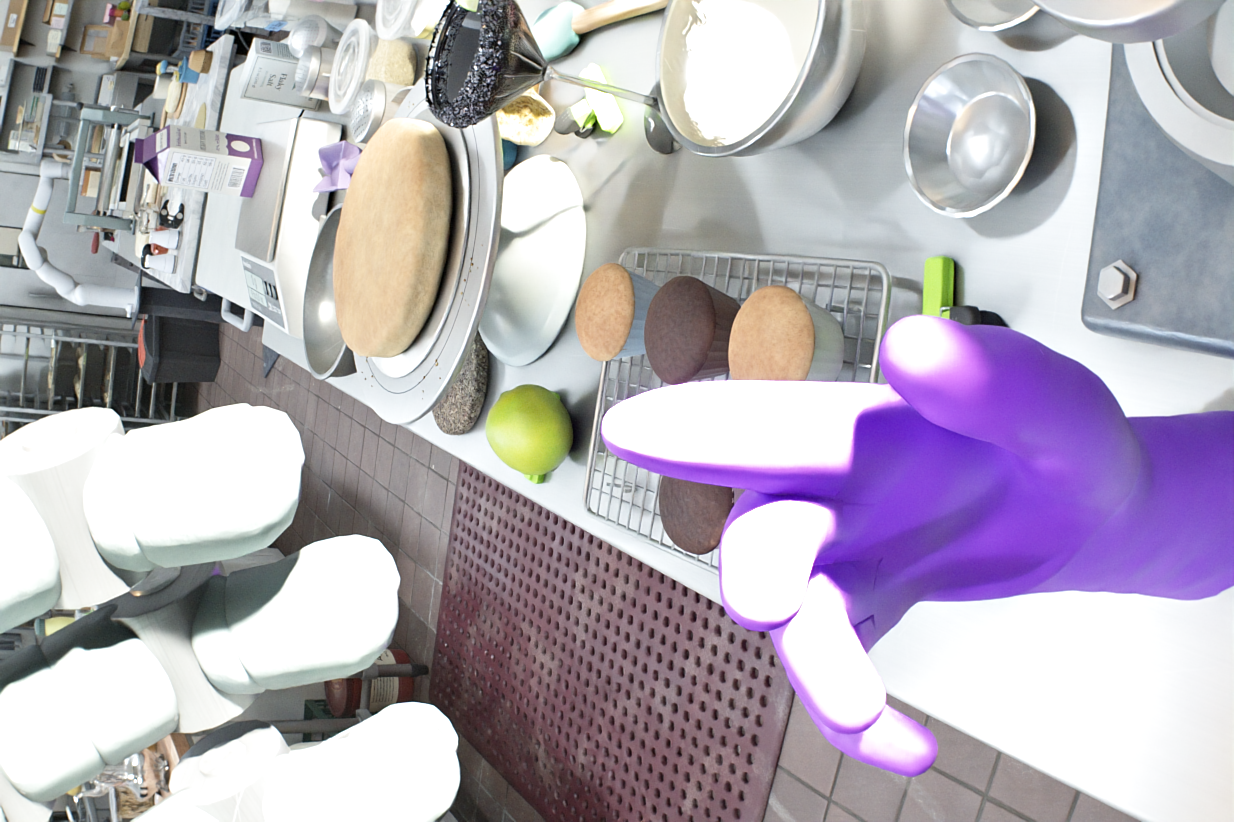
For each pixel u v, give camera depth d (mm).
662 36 654
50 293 6694
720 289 693
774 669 1895
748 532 225
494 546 2879
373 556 125
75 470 99
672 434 208
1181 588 359
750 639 1960
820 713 240
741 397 220
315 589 114
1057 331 469
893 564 280
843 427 235
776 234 650
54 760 103
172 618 112
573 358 845
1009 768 1441
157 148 1432
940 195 519
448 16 686
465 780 2958
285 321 1447
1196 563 345
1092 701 431
